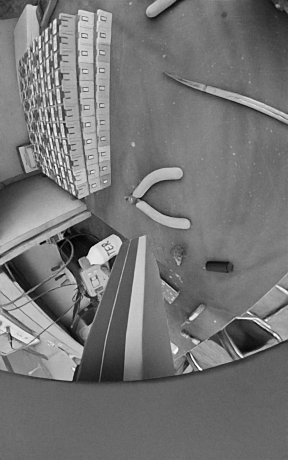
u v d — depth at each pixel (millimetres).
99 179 279
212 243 206
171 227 245
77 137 220
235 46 84
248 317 702
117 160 258
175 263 278
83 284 523
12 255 318
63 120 202
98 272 493
